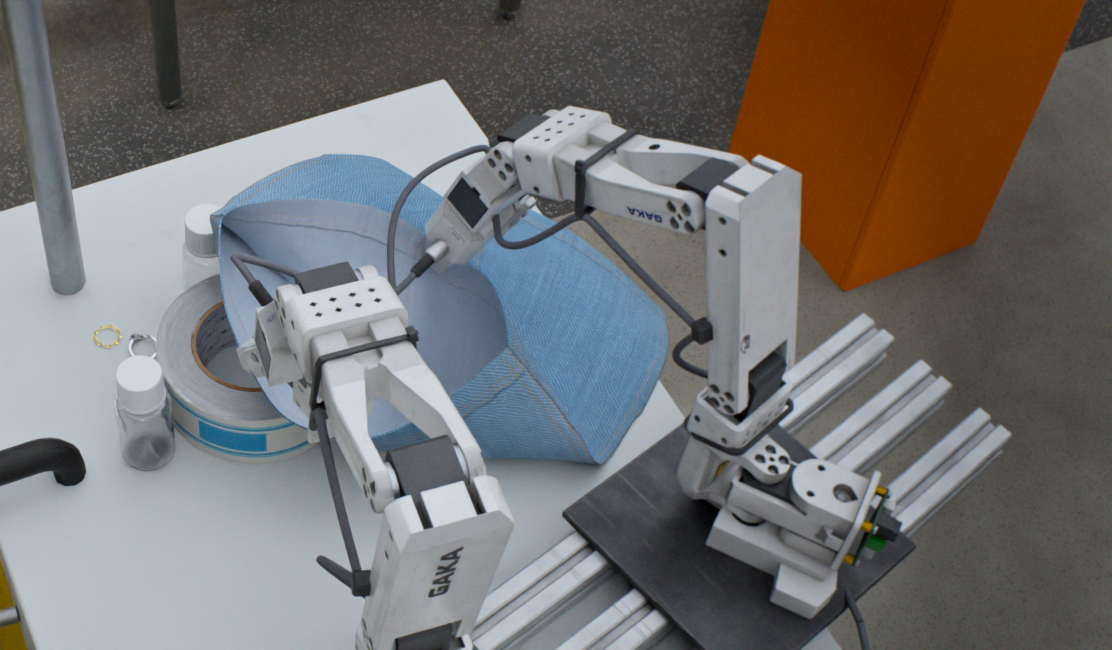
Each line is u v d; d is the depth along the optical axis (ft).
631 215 2.701
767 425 2.834
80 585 3.208
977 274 7.792
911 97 6.759
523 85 8.843
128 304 3.675
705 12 9.180
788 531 2.917
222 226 3.379
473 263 3.564
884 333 3.372
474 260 3.566
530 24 9.175
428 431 2.352
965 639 6.500
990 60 6.686
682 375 7.498
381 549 2.244
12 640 6.428
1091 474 6.980
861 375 3.380
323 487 3.326
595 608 3.105
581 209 2.786
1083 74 8.715
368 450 2.251
